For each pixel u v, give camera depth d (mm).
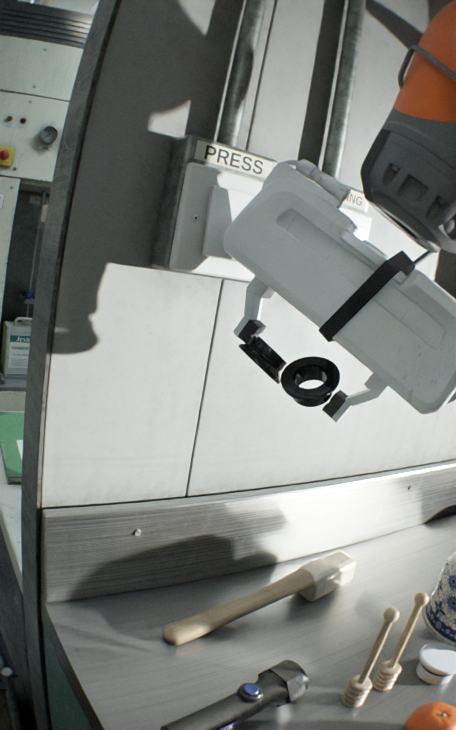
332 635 465
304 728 336
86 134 361
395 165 292
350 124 491
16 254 2284
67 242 380
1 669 589
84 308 403
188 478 508
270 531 563
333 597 533
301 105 454
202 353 474
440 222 291
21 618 574
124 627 429
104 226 392
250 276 428
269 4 401
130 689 353
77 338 407
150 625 439
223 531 524
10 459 790
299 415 563
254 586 534
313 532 605
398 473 672
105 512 443
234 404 511
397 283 326
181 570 509
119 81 360
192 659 404
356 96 485
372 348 337
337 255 342
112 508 452
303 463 588
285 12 412
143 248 415
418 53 286
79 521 430
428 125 274
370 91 492
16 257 2288
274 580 551
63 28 1793
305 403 357
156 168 400
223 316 475
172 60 376
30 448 441
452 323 311
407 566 618
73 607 439
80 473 441
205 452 508
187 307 453
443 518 780
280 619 482
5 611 719
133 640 414
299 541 595
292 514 574
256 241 360
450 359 315
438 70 264
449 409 731
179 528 492
